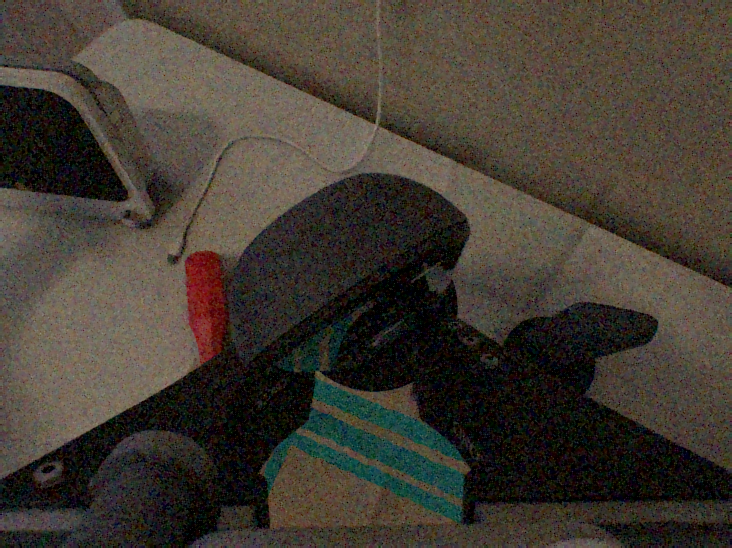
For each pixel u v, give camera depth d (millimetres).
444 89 455
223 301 412
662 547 65
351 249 75
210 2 548
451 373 118
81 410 400
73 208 475
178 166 508
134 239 471
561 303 424
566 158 439
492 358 109
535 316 420
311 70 544
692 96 333
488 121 456
